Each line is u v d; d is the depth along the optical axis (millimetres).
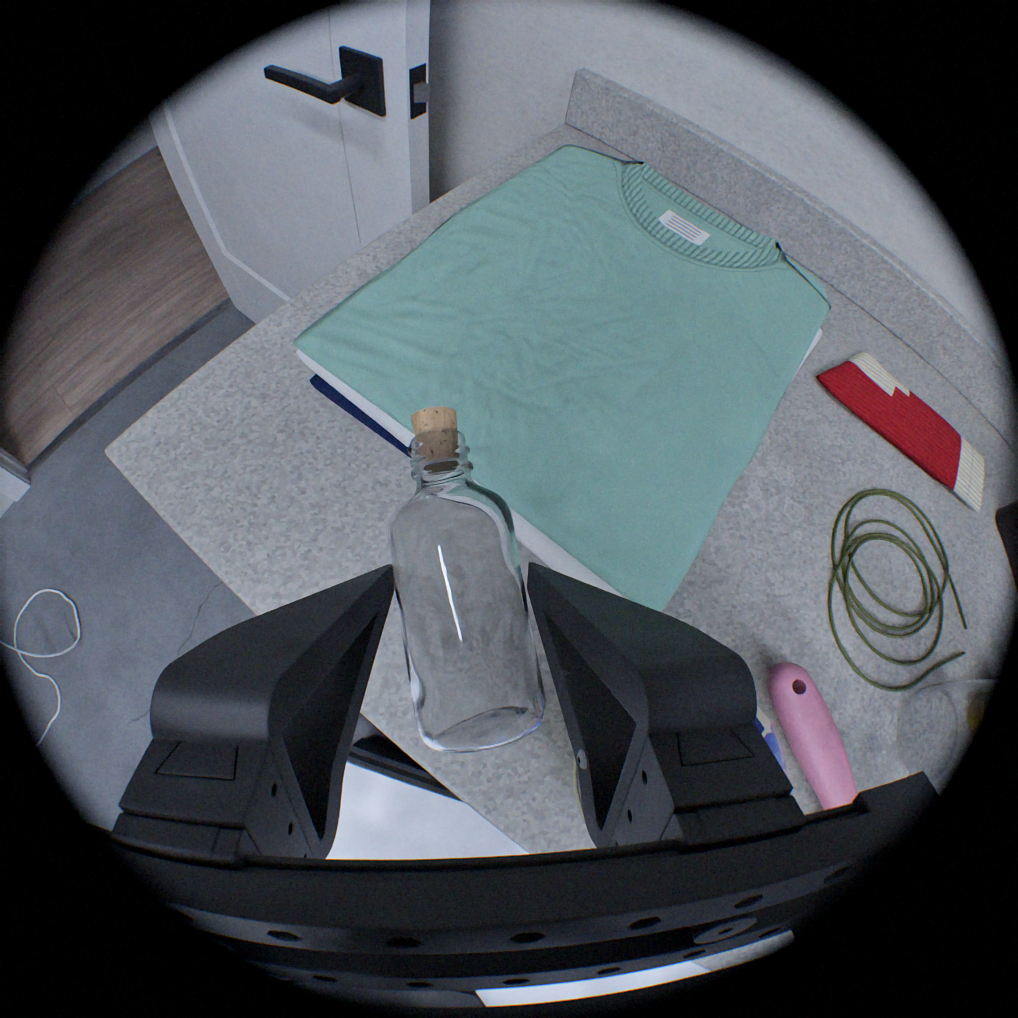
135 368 1293
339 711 101
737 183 416
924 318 385
